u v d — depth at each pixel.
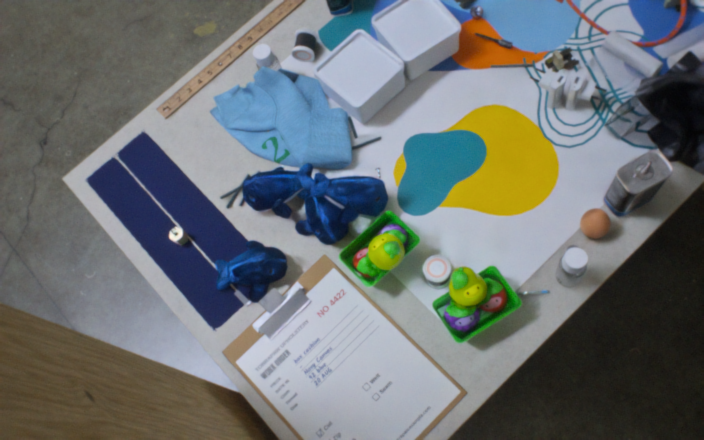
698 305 1.753
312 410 1.052
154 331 1.963
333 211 1.106
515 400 1.741
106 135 2.232
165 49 2.319
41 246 2.122
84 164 1.285
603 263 1.066
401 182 1.168
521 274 1.079
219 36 2.303
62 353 0.661
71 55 2.375
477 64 1.226
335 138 1.191
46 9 2.470
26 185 2.212
